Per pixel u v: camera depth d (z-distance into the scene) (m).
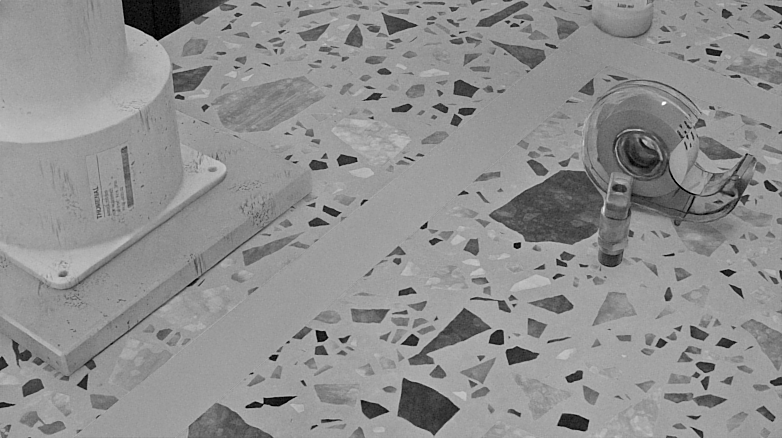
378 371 0.592
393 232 0.677
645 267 0.655
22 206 0.609
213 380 0.585
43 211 0.610
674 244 0.671
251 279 0.645
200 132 0.725
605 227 0.638
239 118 0.767
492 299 0.634
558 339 0.610
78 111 0.601
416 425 0.564
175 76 0.808
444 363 0.597
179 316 0.621
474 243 0.670
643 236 0.676
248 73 0.810
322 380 0.587
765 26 0.873
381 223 0.683
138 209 0.635
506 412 0.571
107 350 0.600
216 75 0.808
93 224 0.621
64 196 0.606
